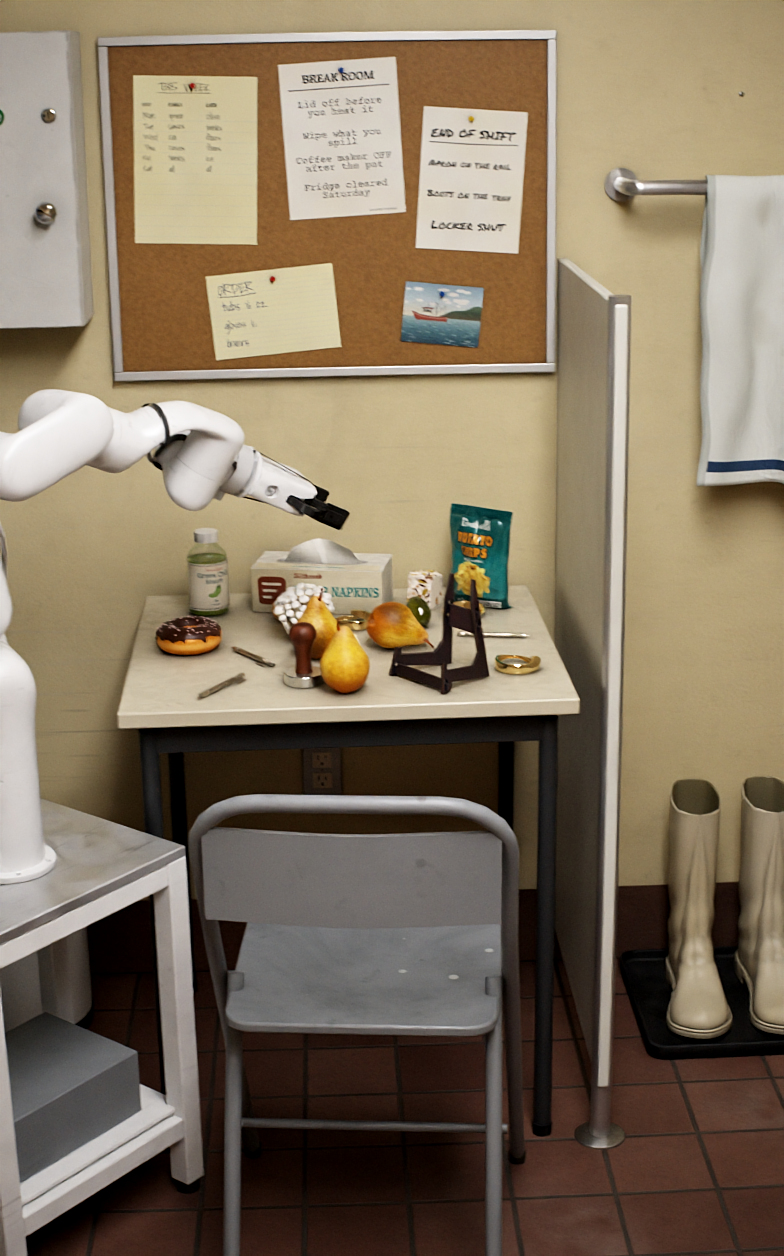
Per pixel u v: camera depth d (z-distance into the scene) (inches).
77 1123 102.24
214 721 103.55
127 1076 104.96
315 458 124.55
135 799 131.25
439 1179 109.56
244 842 87.29
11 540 125.37
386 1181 109.45
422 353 122.19
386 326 121.58
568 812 123.24
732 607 128.80
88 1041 106.37
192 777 130.93
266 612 121.40
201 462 102.21
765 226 117.16
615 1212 105.96
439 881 87.12
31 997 123.30
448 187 119.03
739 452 122.05
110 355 121.96
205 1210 106.80
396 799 85.77
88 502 124.81
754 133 119.31
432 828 132.80
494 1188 94.24
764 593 128.60
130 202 118.55
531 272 120.90
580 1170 110.17
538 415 124.28
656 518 126.70
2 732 96.06
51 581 126.33
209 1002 130.95
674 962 130.16
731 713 131.13
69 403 93.28
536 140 118.40
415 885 87.11
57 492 124.52
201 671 109.94
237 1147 95.29
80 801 131.14
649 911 135.38
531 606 121.85
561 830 127.26
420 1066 122.17
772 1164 110.21
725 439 120.89
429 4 116.17
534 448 124.94
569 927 123.99
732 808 133.29
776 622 129.26
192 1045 106.02
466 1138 113.78
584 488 111.78
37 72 110.77
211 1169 110.87
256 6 115.79
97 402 94.22
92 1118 103.17
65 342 121.58
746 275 117.52
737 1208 105.99
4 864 98.25
